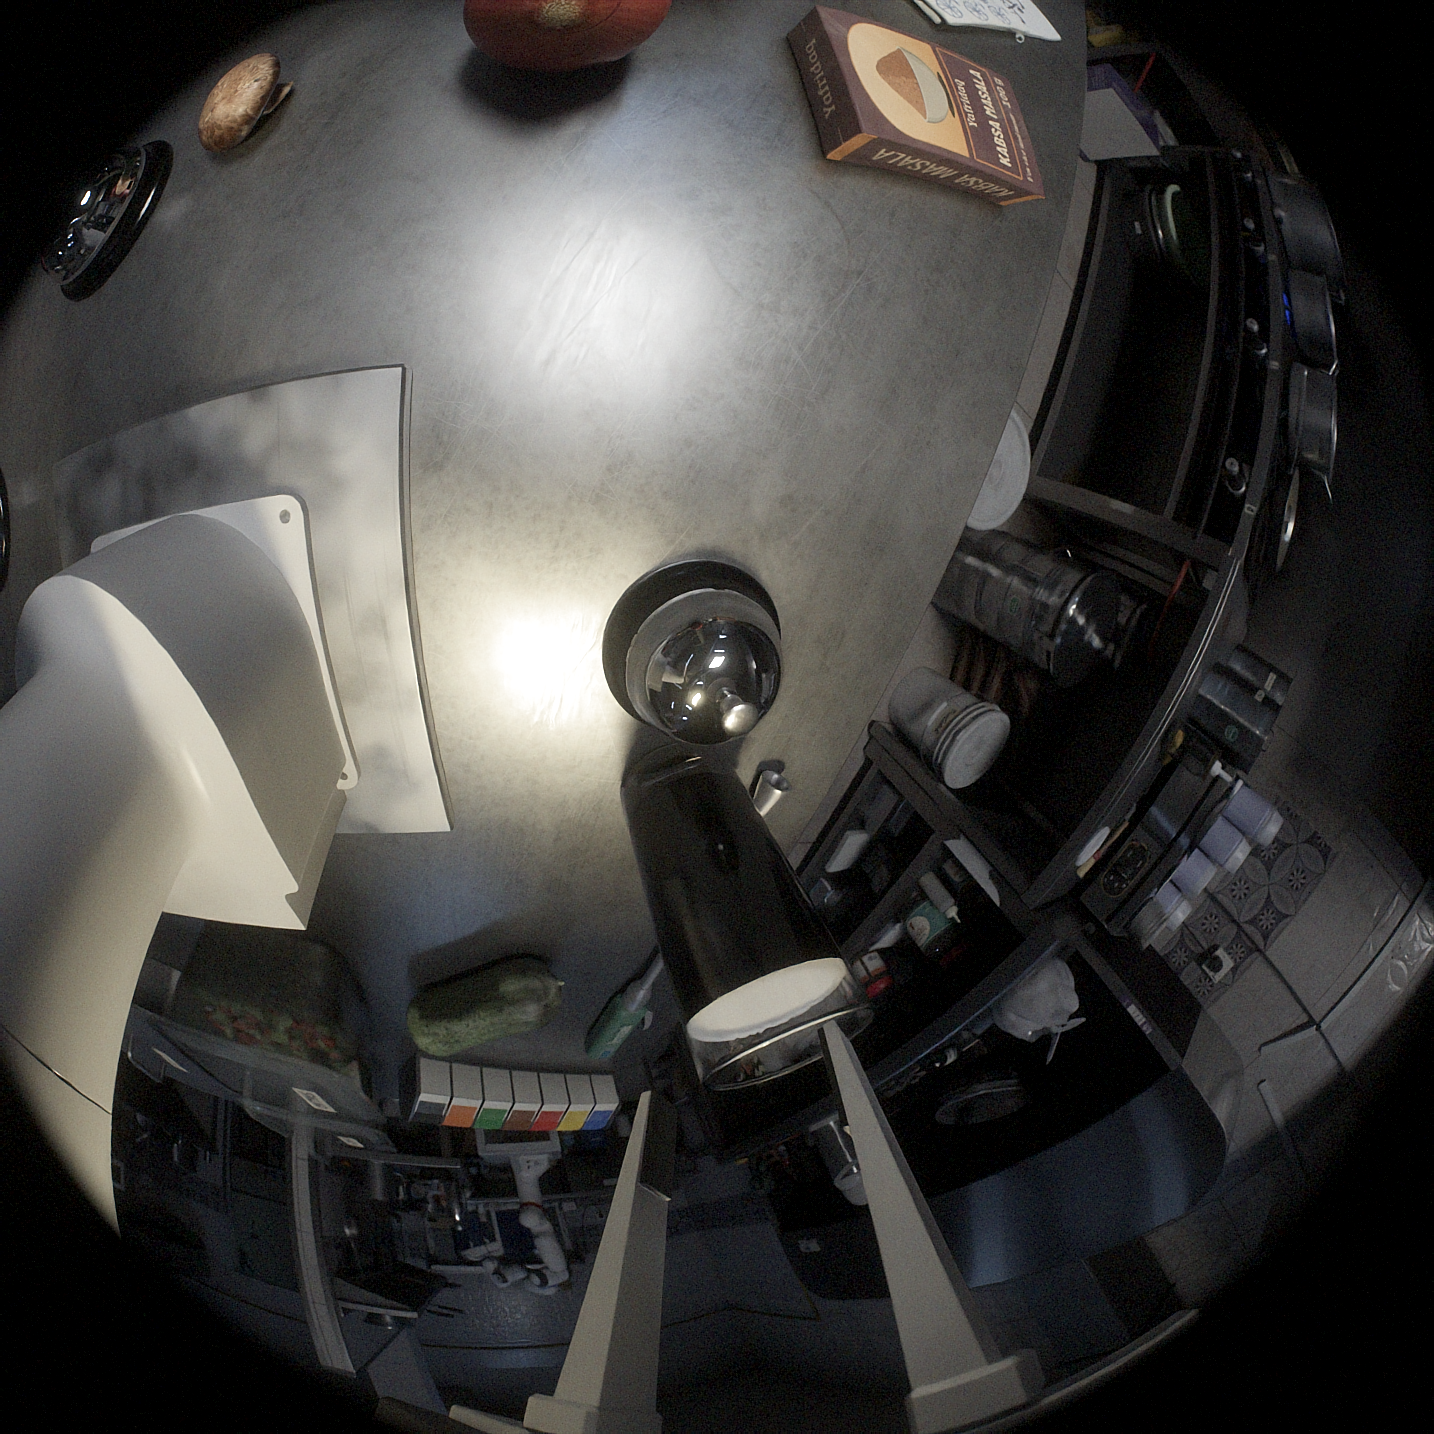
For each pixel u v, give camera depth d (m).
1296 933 0.471
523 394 0.140
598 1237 2.283
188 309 0.063
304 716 0.132
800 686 0.247
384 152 0.067
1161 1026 0.626
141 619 0.060
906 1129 1.505
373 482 0.128
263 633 0.109
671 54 0.069
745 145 0.104
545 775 0.225
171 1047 0.158
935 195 0.126
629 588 0.191
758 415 0.170
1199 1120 0.363
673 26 0.058
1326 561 0.518
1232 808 0.738
